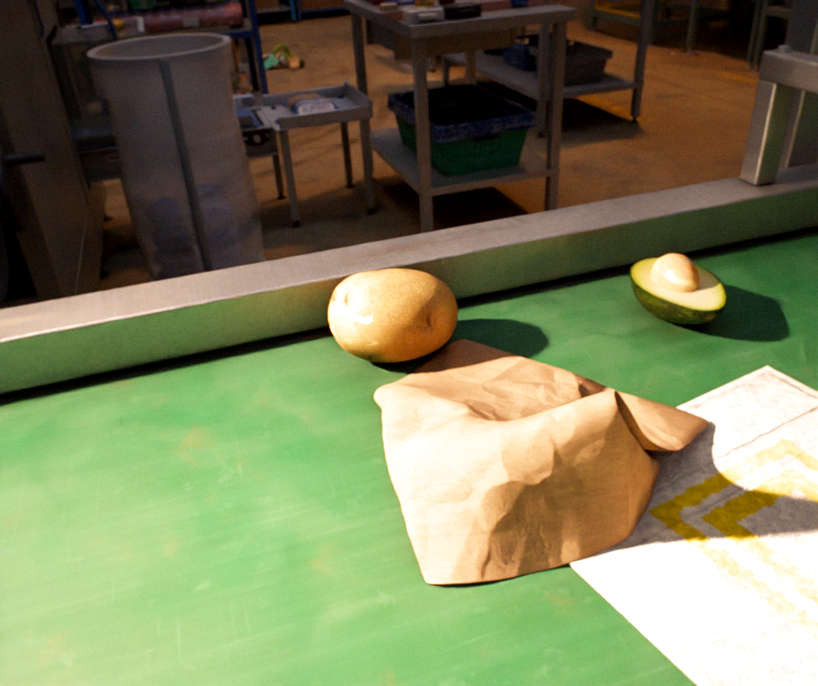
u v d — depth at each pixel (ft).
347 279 1.907
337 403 1.799
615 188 10.636
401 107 9.811
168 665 1.202
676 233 2.330
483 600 1.280
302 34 24.258
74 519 1.502
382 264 2.074
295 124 9.292
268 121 9.645
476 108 10.545
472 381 1.805
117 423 1.775
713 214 2.340
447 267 2.124
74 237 7.115
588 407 1.285
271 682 1.166
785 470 1.508
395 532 1.426
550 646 1.196
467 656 1.188
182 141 6.920
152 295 1.983
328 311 1.920
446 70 16.602
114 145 8.933
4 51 5.738
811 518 1.394
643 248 2.317
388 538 1.414
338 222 10.076
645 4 12.359
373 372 1.907
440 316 1.842
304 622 1.260
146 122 6.889
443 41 9.451
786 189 2.402
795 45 2.454
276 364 1.964
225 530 1.454
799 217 2.462
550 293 2.225
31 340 1.842
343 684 1.157
